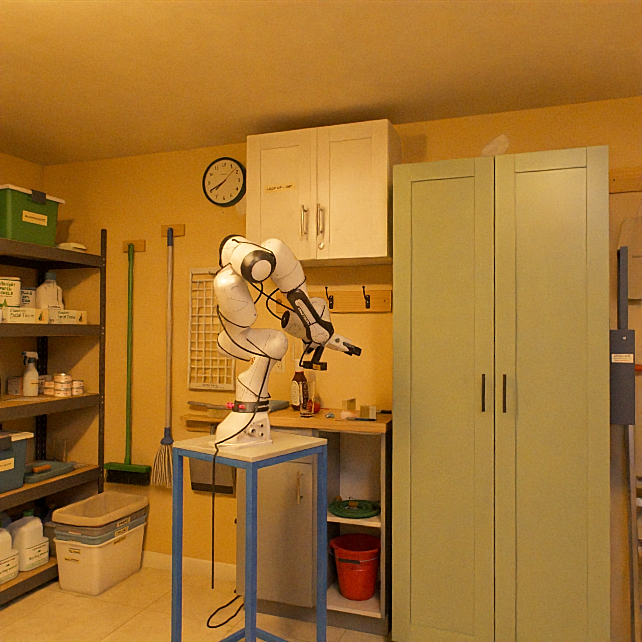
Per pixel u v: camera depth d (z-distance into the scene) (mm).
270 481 2528
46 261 3381
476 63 2083
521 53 2007
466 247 2175
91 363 3277
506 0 1687
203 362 2997
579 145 2437
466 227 2176
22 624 2505
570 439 2042
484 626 2121
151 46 1970
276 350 1939
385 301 2686
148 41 1936
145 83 2266
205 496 3013
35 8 1741
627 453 2276
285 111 2548
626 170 2358
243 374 1967
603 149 2015
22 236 2759
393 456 2246
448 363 2190
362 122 2469
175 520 1958
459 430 2171
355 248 2470
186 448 1929
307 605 2459
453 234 2192
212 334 3017
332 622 2499
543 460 2070
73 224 3339
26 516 2874
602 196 2014
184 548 3050
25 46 1975
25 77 2217
